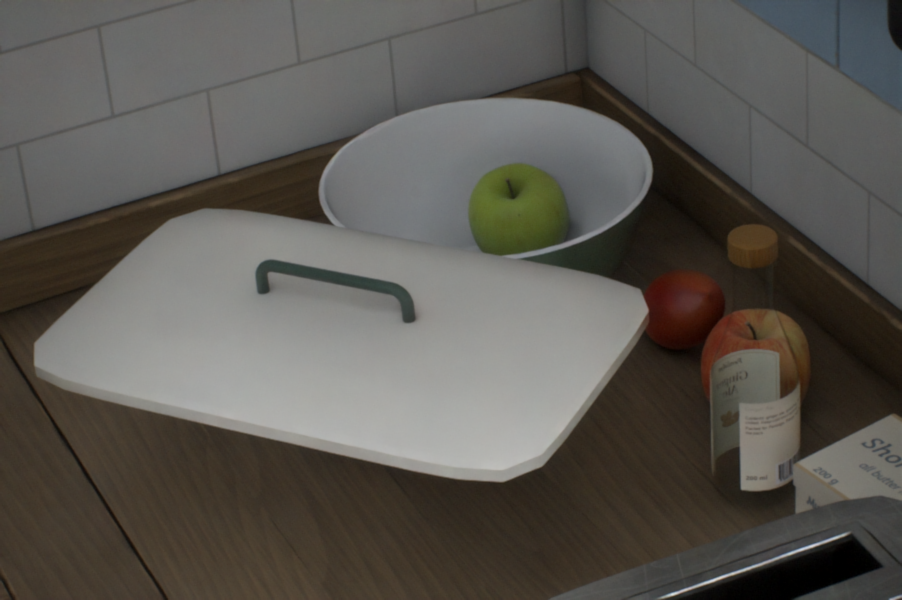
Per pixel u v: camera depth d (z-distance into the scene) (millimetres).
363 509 1610
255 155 1905
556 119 1871
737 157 1815
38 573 1576
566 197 1876
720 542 1245
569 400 1400
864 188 1657
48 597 1553
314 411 1403
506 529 1581
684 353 1741
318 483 1639
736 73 1776
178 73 1840
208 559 1576
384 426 1385
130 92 1829
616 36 1942
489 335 1442
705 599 1219
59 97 1804
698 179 1863
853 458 1546
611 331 1455
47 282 1861
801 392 1646
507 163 1895
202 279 1521
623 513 1586
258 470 1657
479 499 1610
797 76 1695
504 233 1805
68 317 1513
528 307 1465
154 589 1553
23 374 1788
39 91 1794
